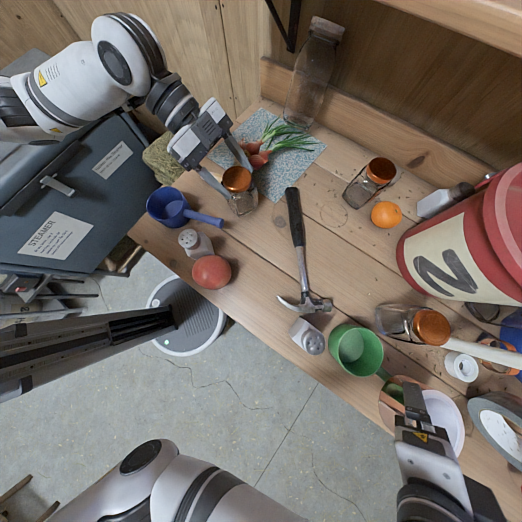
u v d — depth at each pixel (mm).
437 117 331
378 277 375
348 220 407
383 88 345
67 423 1064
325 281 375
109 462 1012
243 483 165
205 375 1129
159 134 1231
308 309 335
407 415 180
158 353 1163
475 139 323
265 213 414
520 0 132
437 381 324
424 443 147
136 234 406
